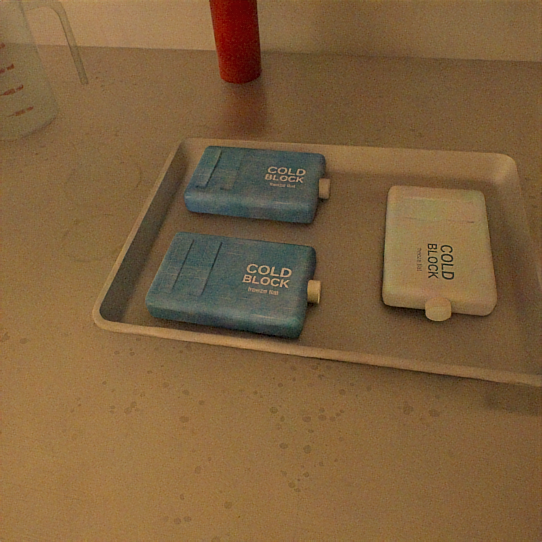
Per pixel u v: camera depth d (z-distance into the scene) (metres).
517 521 0.283
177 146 0.499
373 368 0.352
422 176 0.476
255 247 0.397
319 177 0.450
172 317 0.378
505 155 0.450
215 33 0.581
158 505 0.304
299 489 0.303
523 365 0.342
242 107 0.583
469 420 0.322
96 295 0.415
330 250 0.425
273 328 0.357
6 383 0.368
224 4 0.544
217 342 0.347
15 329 0.399
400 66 0.615
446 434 0.318
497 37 0.600
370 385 0.344
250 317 0.356
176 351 0.374
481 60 0.609
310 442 0.321
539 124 0.517
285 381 0.351
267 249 0.394
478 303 0.352
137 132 0.567
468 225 0.394
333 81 0.604
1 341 0.393
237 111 0.578
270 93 0.598
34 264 0.444
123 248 0.412
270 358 0.364
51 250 0.454
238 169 0.460
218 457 0.320
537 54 0.604
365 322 0.375
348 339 0.367
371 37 0.634
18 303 0.417
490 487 0.295
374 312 0.381
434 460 0.308
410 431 0.321
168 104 0.600
